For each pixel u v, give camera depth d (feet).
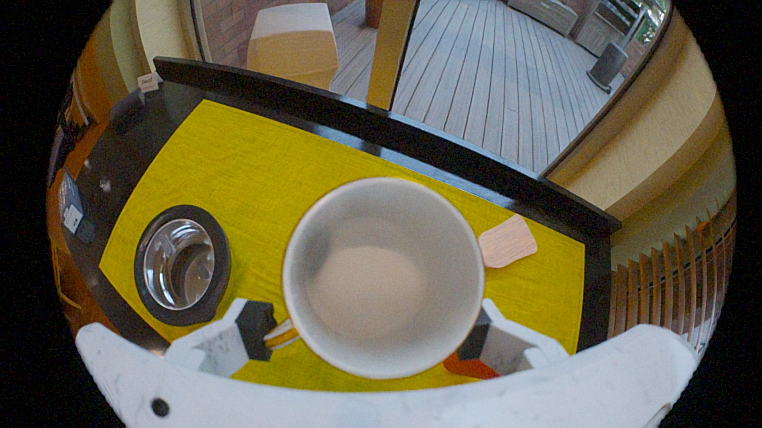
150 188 1.282
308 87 1.674
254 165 1.500
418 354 0.270
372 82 2.306
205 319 0.869
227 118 1.627
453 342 0.251
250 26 4.605
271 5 4.818
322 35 3.079
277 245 1.317
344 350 0.279
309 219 0.252
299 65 3.326
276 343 0.238
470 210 1.620
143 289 0.831
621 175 1.616
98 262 0.952
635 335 0.171
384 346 0.332
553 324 1.361
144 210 1.210
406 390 1.098
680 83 0.882
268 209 1.395
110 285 0.933
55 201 2.667
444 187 1.660
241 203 1.379
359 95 6.058
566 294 1.468
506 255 1.489
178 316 0.836
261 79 1.661
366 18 7.621
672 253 1.424
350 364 0.233
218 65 1.678
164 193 1.294
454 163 1.771
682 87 0.866
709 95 0.507
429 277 0.416
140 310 0.954
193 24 2.127
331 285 0.404
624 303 1.673
